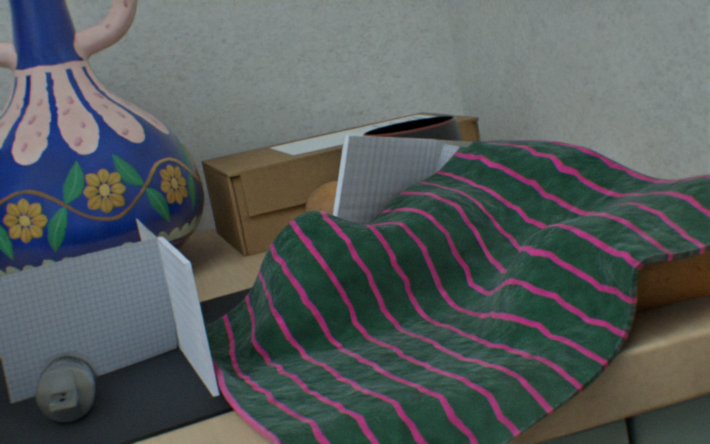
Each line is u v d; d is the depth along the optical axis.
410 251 0.610
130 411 0.560
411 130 0.840
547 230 0.563
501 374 0.504
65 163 0.805
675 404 0.541
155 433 0.523
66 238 0.800
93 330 0.626
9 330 0.609
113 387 0.607
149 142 0.844
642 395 0.519
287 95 1.075
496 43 0.994
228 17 1.051
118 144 0.825
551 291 0.542
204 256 0.941
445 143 0.715
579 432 0.530
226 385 0.543
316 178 0.909
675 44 0.704
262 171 0.895
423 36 1.100
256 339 0.591
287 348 0.584
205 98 1.057
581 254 0.538
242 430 0.509
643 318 0.557
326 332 0.588
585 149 0.653
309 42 1.073
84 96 0.849
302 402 0.519
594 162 0.642
